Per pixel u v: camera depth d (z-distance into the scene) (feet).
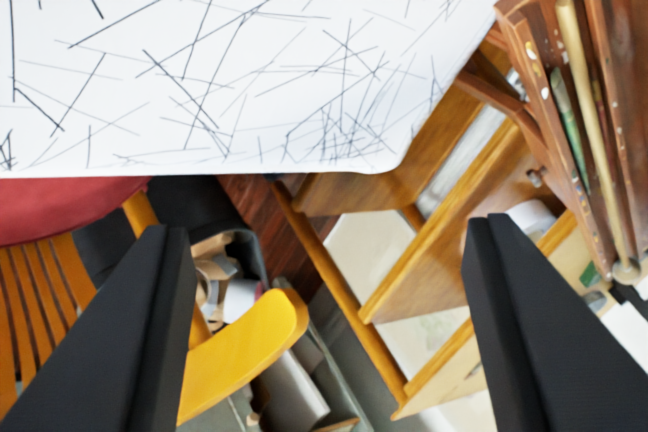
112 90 1.387
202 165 1.689
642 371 0.186
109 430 0.176
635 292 4.781
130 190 3.022
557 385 0.183
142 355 0.200
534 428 0.179
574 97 2.020
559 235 3.822
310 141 1.799
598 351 0.192
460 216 4.537
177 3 1.304
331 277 5.364
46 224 2.907
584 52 1.859
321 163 1.897
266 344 2.629
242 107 1.597
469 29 1.767
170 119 1.519
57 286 2.929
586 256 4.078
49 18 1.206
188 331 0.236
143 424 0.183
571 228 3.645
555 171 2.514
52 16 1.206
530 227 4.763
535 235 5.043
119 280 0.218
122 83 1.385
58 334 2.814
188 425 5.846
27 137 1.372
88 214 2.996
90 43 1.282
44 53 1.253
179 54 1.397
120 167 1.564
